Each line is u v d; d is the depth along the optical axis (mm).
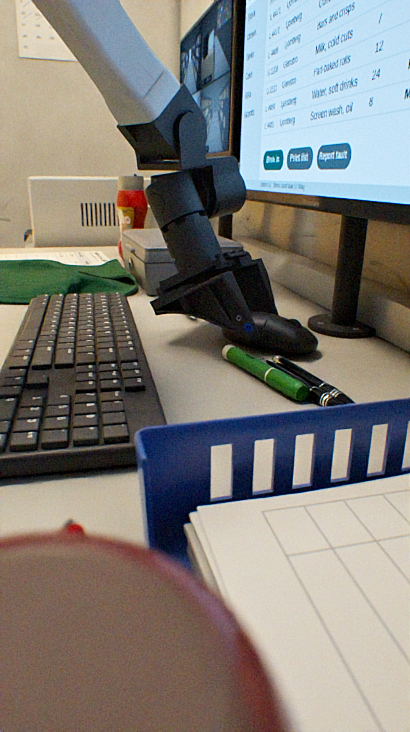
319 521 238
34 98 1682
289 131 617
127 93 474
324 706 152
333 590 197
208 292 539
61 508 287
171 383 464
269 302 586
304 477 323
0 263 986
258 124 714
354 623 182
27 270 960
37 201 1284
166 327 634
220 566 208
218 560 211
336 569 208
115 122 1772
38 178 1267
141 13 1675
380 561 213
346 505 250
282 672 163
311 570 207
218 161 581
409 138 401
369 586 199
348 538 226
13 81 1649
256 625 181
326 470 283
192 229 549
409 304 567
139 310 710
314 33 537
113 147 1799
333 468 333
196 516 240
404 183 411
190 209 550
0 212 1777
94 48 442
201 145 530
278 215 1016
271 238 1060
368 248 713
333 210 531
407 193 409
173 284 561
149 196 559
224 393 445
